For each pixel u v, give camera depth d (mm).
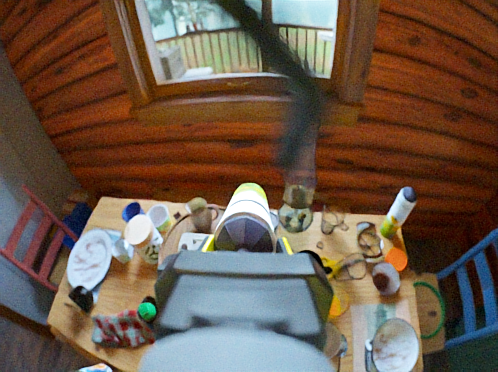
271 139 1024
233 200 272
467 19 377
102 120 1019
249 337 58
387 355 443
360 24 547
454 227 1291
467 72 524
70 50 703
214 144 1091
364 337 492
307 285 111
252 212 199
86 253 716
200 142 1098
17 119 823
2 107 681
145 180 1402
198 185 1348
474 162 829
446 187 1012
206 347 54
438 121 739
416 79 640
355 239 692
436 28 490
